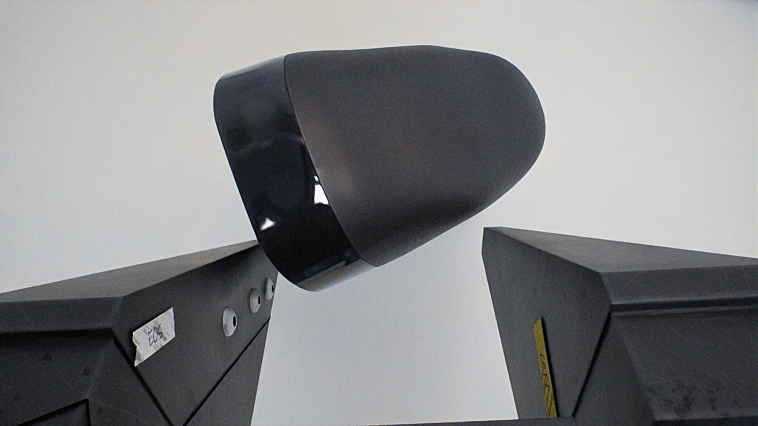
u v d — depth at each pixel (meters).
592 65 0.292
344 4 0.302
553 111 0.291
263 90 0.127
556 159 0.289
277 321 0.290
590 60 0.293
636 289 0.067
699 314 0.066
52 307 0.070
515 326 0.121
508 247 0.124
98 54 0.308
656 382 0.059
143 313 0.076
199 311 0.098
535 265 0.101
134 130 0.303
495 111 0.150
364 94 0.132
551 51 0.294
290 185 0.123
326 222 0.124
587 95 0.291
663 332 0.064
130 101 0.305
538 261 0.098
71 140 0.305
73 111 0.306
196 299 0.096
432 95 0.139
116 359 0.069
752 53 0.288
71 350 0.067
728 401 0.057
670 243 0.283
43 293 0.077
